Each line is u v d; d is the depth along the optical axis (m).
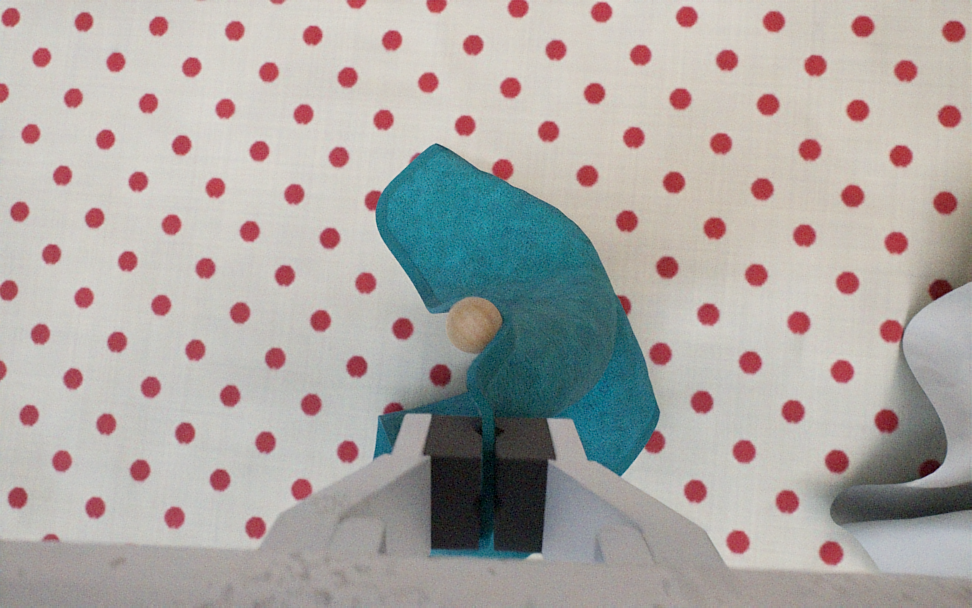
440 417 0.091
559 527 0.077
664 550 0.057
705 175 0.209
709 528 0.201
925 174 0.204
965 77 0.205
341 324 0.214
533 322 0.125
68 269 0.223
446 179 0.207
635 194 0.210
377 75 0.220
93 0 0.230
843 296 0.203
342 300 0.215
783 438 0.201
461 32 0.218
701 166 0.209
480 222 0.203
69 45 0.229
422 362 0.211
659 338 0.206
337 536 0.058
